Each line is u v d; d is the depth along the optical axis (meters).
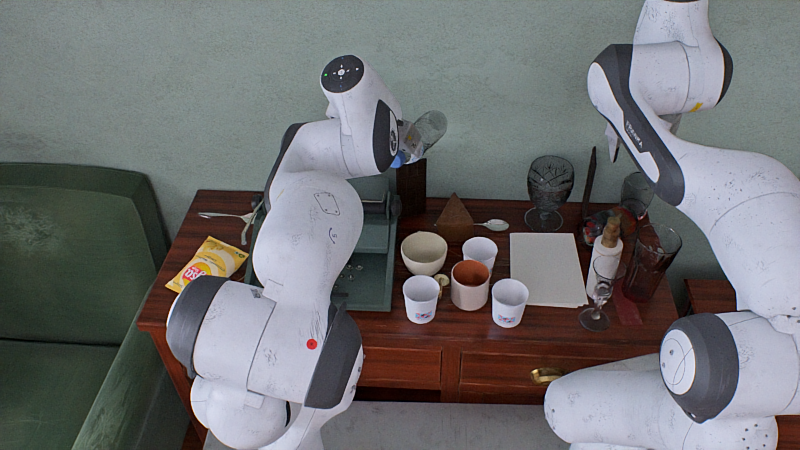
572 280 1.419
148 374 1.510
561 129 1.480
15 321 1.819
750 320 0.666
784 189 0.666
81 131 1.589
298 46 1.386
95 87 1.496
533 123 1.474
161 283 1.447
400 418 1.351
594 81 0.857
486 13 1.303
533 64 1.373
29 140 1.621
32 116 1.568
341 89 0.946
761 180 0.677
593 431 0.926
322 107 1.488
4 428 1.556
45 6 1.363
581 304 1.371
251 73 1.440
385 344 1.373
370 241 1.407
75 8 1.361
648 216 1.571
